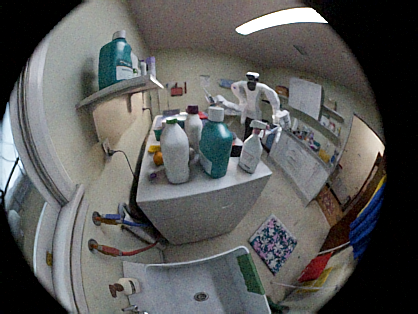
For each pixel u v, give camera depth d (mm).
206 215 617
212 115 408
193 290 308
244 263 298
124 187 604
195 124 578
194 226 695
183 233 763
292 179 1502
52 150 90
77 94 159
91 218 227
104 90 194
